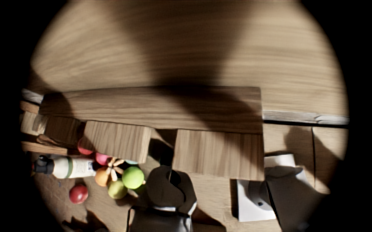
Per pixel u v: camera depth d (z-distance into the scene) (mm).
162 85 156
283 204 147
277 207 159
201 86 143
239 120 121
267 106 170
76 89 196
